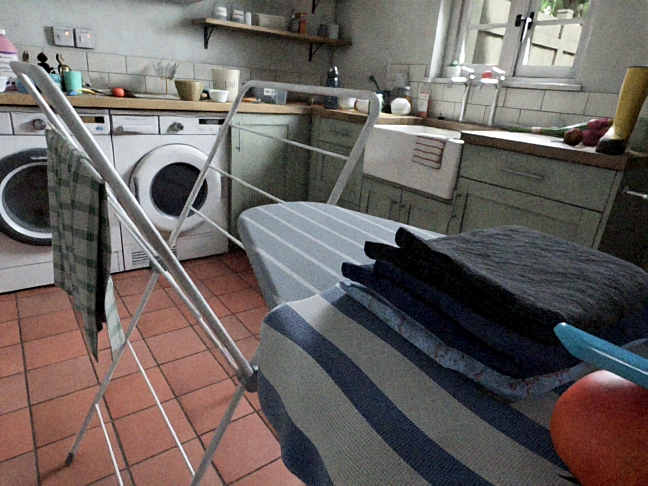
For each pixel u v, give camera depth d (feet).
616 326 0.875
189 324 6.025
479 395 0.764
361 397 0.723
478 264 0.938
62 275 2.755
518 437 0.677
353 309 1.022
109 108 6.418
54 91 1.382
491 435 0.676
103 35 7.545
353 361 0.824
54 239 2.695
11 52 5.893
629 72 4.439
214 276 7.509
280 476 3.823
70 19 7.188
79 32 7.243
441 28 8.065
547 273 0.928
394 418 0.690
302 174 8.796
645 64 5.542
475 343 0.762
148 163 6.814
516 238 1.142
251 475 3.809
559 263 0.992
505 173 5.345
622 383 0.536
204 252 8.133
